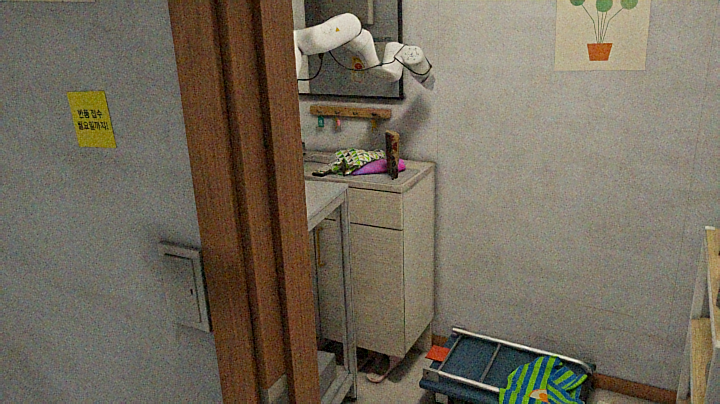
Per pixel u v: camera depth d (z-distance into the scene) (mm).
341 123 2602
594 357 2379
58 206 870
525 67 2156
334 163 2403
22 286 990
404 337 2379
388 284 2310
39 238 920
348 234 2156
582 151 2153
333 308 2484
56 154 834
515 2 2103
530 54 2134
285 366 808
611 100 2054
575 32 2040
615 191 2142
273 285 758
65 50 757
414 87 2386
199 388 845
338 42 1861
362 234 2295
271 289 755
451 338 2555
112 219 819
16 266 979
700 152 1974
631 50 1976
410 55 2055
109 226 827
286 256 756
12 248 967
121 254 834
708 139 1951
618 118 2061
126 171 774
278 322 779
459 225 2483
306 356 832
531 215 2320
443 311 2654
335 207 2012
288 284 768
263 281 737
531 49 2127
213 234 717
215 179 687
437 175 2459
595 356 2376
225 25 626
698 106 1935
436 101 2360
